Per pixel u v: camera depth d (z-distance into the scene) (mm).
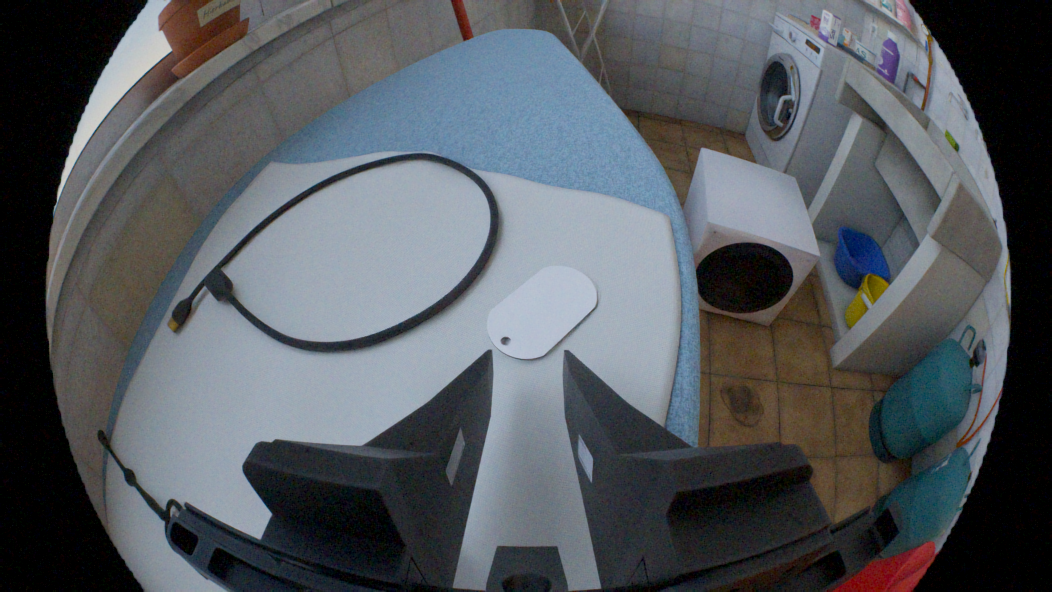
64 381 71
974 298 474
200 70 171
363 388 137
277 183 225
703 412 966
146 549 68
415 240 182
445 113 262
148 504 83
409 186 205
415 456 59
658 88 1800
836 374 982
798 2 1047
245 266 179
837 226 1205
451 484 77
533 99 270
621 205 190
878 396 904
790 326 1107
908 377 693
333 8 334
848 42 973
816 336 1075
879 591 69
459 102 273
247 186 233
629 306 155
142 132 135
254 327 154
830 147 1140
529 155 222
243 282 172
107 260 149
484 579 97
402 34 531
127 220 168
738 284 1051
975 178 384
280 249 183
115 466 92
